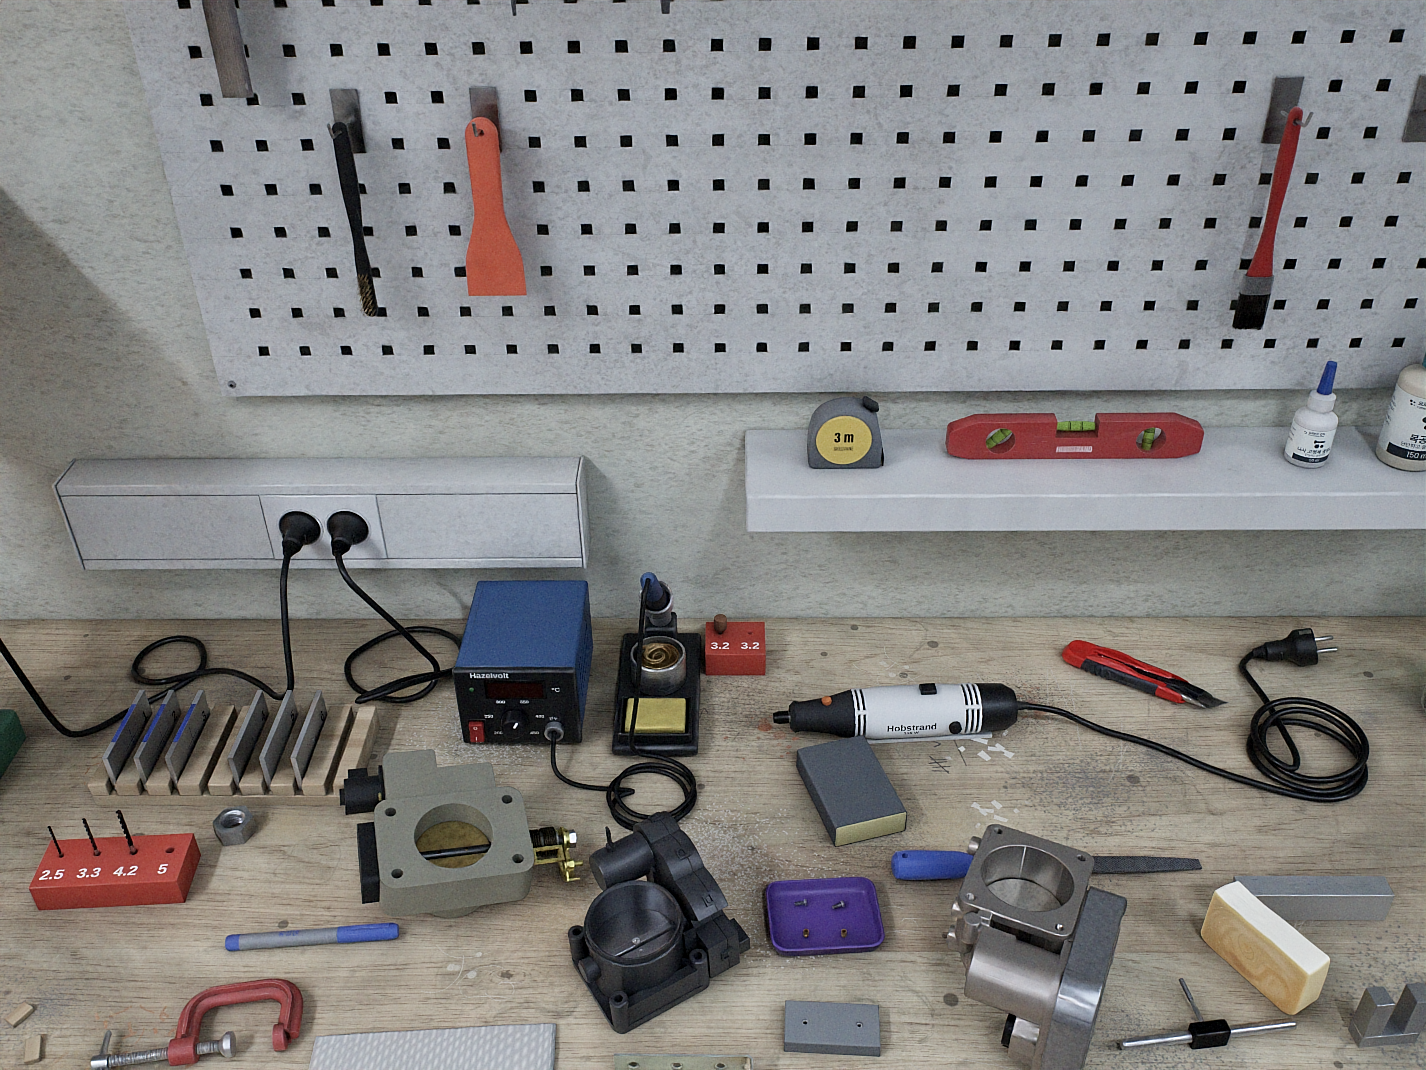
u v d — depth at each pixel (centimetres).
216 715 123.7
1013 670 130.9
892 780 118.8
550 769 120.7
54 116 110.1
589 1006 99.9
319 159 109.6
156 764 118.5
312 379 121.4
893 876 109.7
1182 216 111.0
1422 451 115.8
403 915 103.0
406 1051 96.4
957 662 132.1
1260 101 105.4
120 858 109.2
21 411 126.5
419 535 127.7
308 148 111.3
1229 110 105.9
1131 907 106.6
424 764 110.7
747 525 117.8
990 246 112.8
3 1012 100.3
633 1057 93.8
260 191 111.3
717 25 102.9
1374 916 104.8
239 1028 98.8
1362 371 118.9
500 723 121.2
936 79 104.9
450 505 125.7
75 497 125.9
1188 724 124.1
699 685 128.0
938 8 101.8
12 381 124.7
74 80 108.4
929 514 116.7
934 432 124.6
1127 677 127.8
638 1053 96.5
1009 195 110.2
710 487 130.0
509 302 116.6
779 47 103.7
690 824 114.9
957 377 120.1
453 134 108.2
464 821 108.5
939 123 106.9
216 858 112.6
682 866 100.7
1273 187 106.1
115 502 126.2
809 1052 96.2
